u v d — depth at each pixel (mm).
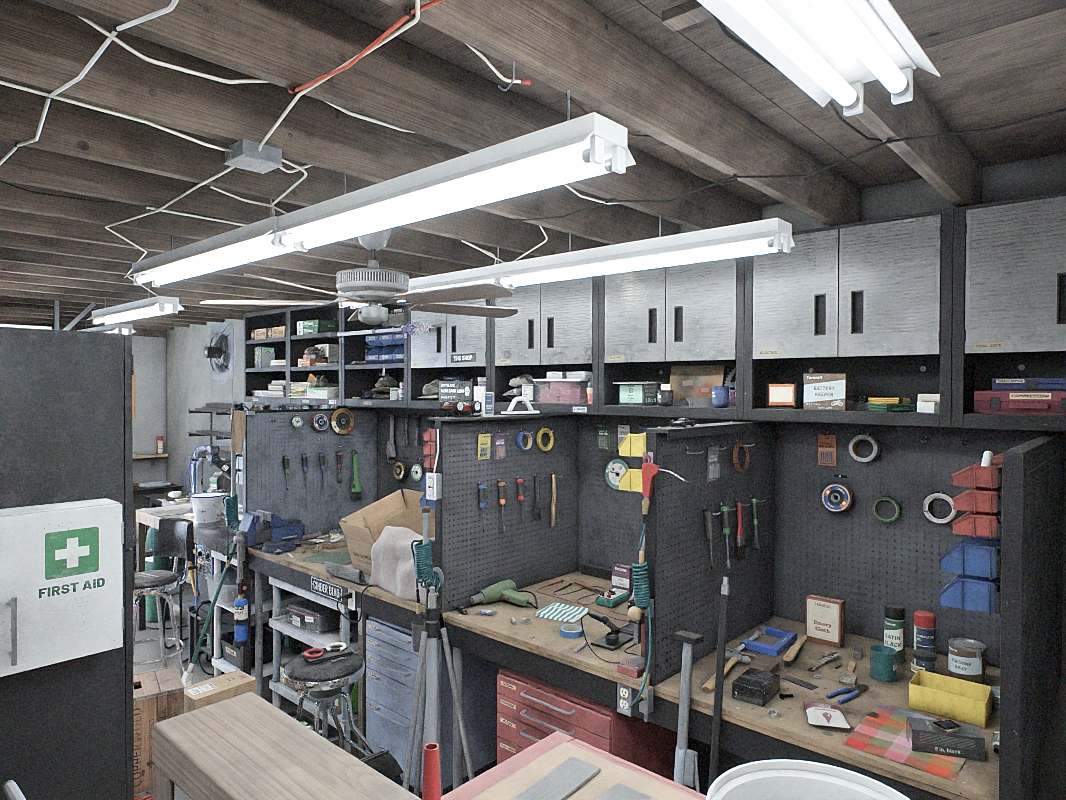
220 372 6615
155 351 7435
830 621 2614
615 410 3131
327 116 1885
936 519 2522
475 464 3116
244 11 1299
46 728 1902
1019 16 1463
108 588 1887
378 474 4876
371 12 1457
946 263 2247
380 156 2014
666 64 1644
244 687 3788
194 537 4697
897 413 2349
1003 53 1624
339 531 4532
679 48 1606
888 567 2655
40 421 1884
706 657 2501
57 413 1913
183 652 4995
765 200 2903
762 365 2816
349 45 1468
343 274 2564
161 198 2331
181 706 3334
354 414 4746
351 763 596
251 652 4387
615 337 3127
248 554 4244
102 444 1995
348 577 3429
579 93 1423
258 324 5655
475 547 3122
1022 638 1607
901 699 2168
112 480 2015
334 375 5231
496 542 3222
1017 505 1596
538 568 3443
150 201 2306
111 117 1857
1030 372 2346
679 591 2368
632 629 2741
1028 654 1688
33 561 1760
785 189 2175
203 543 4600
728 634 2645
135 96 1531
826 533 2810
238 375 6362
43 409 1889
